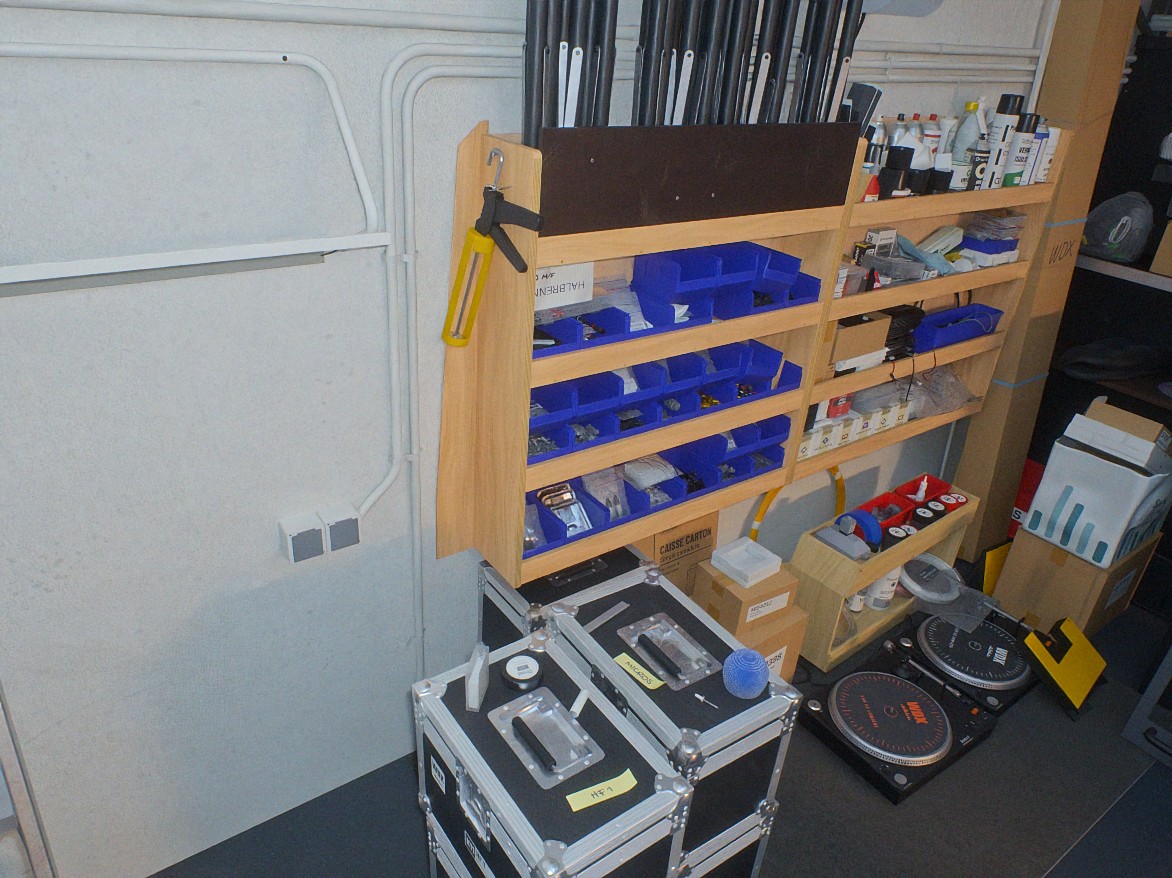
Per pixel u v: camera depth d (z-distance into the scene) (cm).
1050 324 286.4
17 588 140.5
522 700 125.9
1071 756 233.2
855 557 241.8
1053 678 244.8
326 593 179.7
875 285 226.7
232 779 185.9
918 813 212.4
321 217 144.9
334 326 154.9
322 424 162.0
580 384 193.6
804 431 236.2
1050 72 254.0
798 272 214.0
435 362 171.6
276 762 191.5
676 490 213.4
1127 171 297.5
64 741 157.5
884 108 222.9
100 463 140.1
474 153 155.9
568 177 148.7
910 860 200.2
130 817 173.8
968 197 230.1
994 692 241.1
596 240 158.5
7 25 109.5
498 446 177.0
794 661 241.8
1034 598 280.2
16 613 142.2
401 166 149.6
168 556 154.4
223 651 170.3
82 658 152.7
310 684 187.8
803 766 223.0
